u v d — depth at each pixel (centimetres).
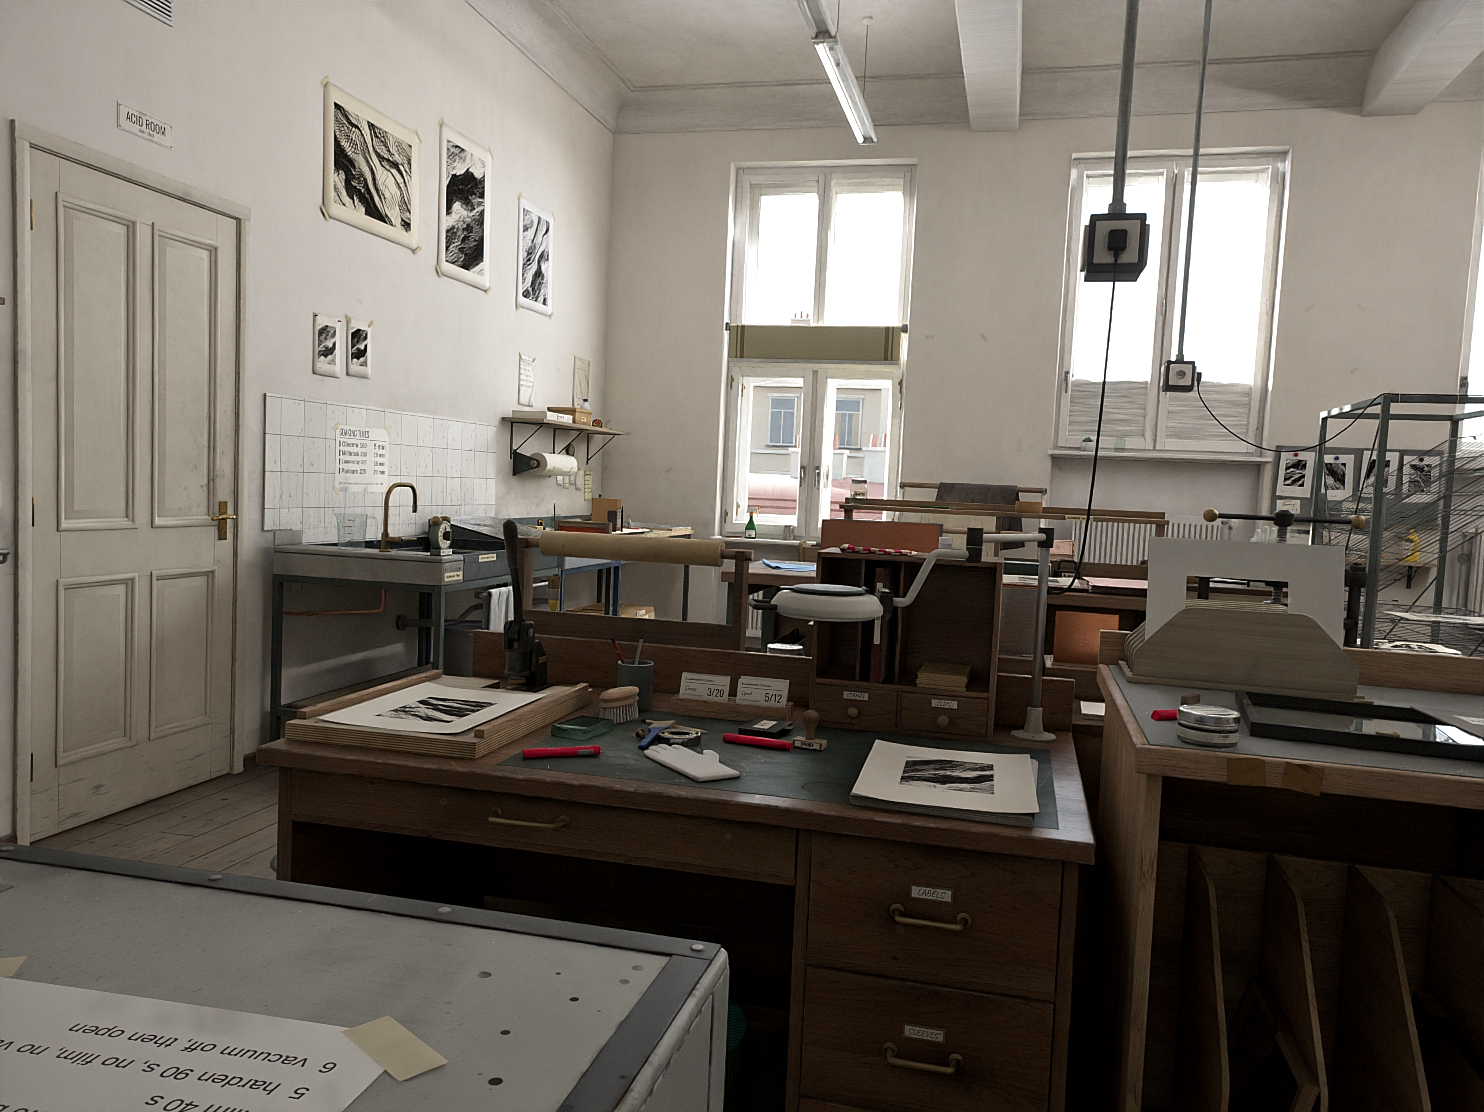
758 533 789.9
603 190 775.2
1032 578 434.8
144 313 382.8
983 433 736.1
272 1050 40.1
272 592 447.9
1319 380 686.0
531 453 686.7
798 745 206.5
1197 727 157.0
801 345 765.6
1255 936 201.1
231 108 417.6
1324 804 222.2
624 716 222.1
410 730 194.5
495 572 475.7
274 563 447.0
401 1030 41.8
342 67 481.3
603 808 179.6
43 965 46.2
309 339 469.4
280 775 194.5
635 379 792.6
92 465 365.9
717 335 776.3
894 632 239.9
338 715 202.0
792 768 192.0
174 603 404.6
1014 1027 165.6
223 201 414.1
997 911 165.2
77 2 350.7
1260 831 225.3
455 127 575.6
